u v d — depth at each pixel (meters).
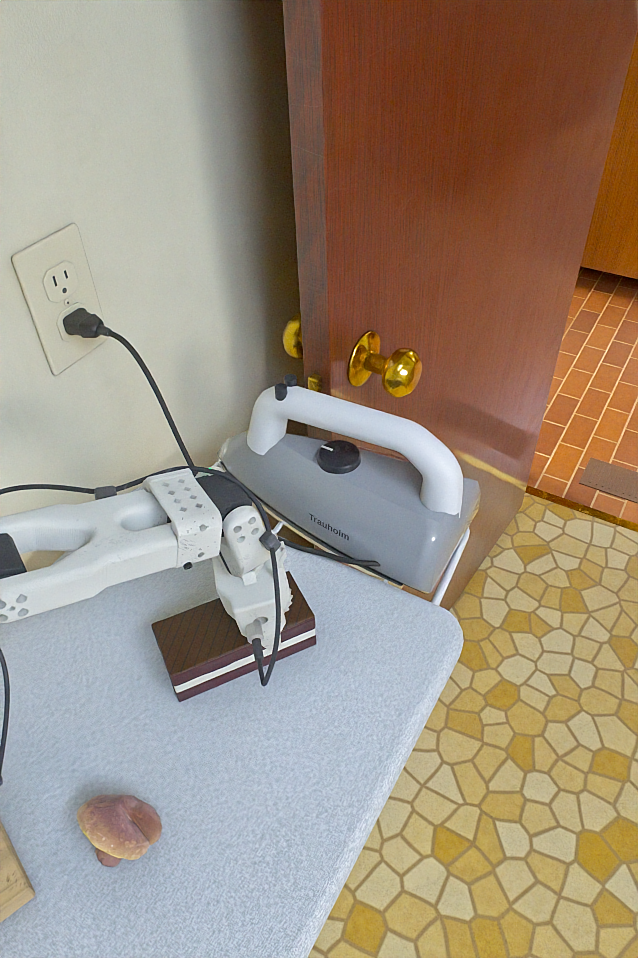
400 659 0.579
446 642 0.589
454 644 0.590
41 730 0.542
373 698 0.554
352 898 1.237
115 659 0.585
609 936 1.187
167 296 0.728
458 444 1.196
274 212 0.845
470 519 0.679
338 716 0.544
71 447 0.680
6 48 0.492
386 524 0.625
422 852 1.288
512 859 1.276
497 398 1.283
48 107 0.536
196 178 0.706
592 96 1.067
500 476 1.544
